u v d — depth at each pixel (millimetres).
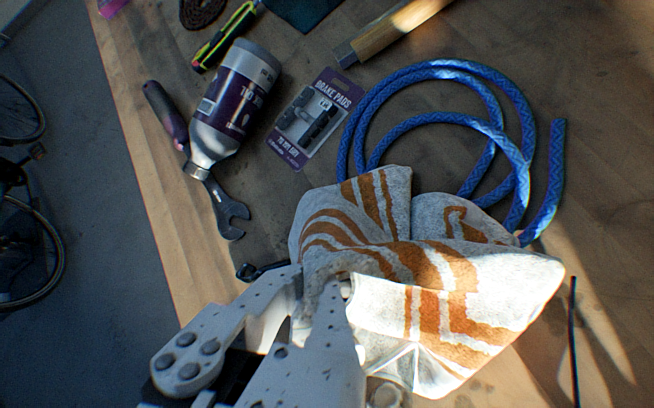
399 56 440
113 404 1573
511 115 366
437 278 209
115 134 2130
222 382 111
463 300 302
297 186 447
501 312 293
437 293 307
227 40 552
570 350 289
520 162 328
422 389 311
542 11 384
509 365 308
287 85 501
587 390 283
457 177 371
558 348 298
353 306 295
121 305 1720
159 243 514
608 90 337
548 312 307
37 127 2320
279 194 454
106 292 1786
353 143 432
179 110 579
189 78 592
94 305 1794
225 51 564
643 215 300
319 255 184
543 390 294
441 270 208
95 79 2395
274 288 162
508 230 327
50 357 1815
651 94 322
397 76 422
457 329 291
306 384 105
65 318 1852
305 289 171
